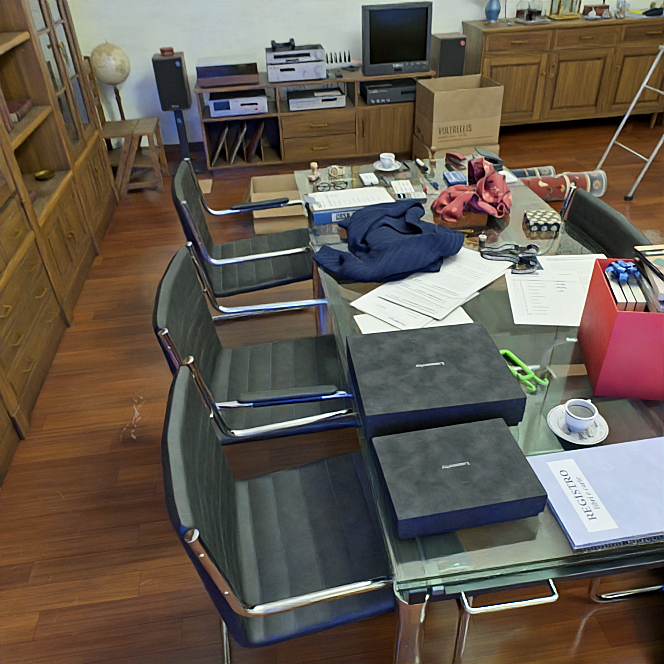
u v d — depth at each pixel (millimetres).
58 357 2809
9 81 3061
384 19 4263
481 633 1648
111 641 1676
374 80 4769
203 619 1717
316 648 1634
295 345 2027
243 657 1623
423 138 4423
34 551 1931
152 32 4710
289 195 3669
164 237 3845
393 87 4580
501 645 1619
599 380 1303
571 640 1622
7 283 2397
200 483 1219
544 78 4825
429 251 1771
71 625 1719
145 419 2427
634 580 1757
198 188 2596
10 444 2268
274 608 1120
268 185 3933
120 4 4574
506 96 4869
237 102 4434
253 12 4725
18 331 2441
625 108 5062
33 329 2601
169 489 1051
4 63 3012
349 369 1412
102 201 3928
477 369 1289
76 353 2829
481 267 1818
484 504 1020
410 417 1202
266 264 2526
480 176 2180
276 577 1336
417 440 1150
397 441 1150
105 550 1923
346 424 1700
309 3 4742
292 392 1592
